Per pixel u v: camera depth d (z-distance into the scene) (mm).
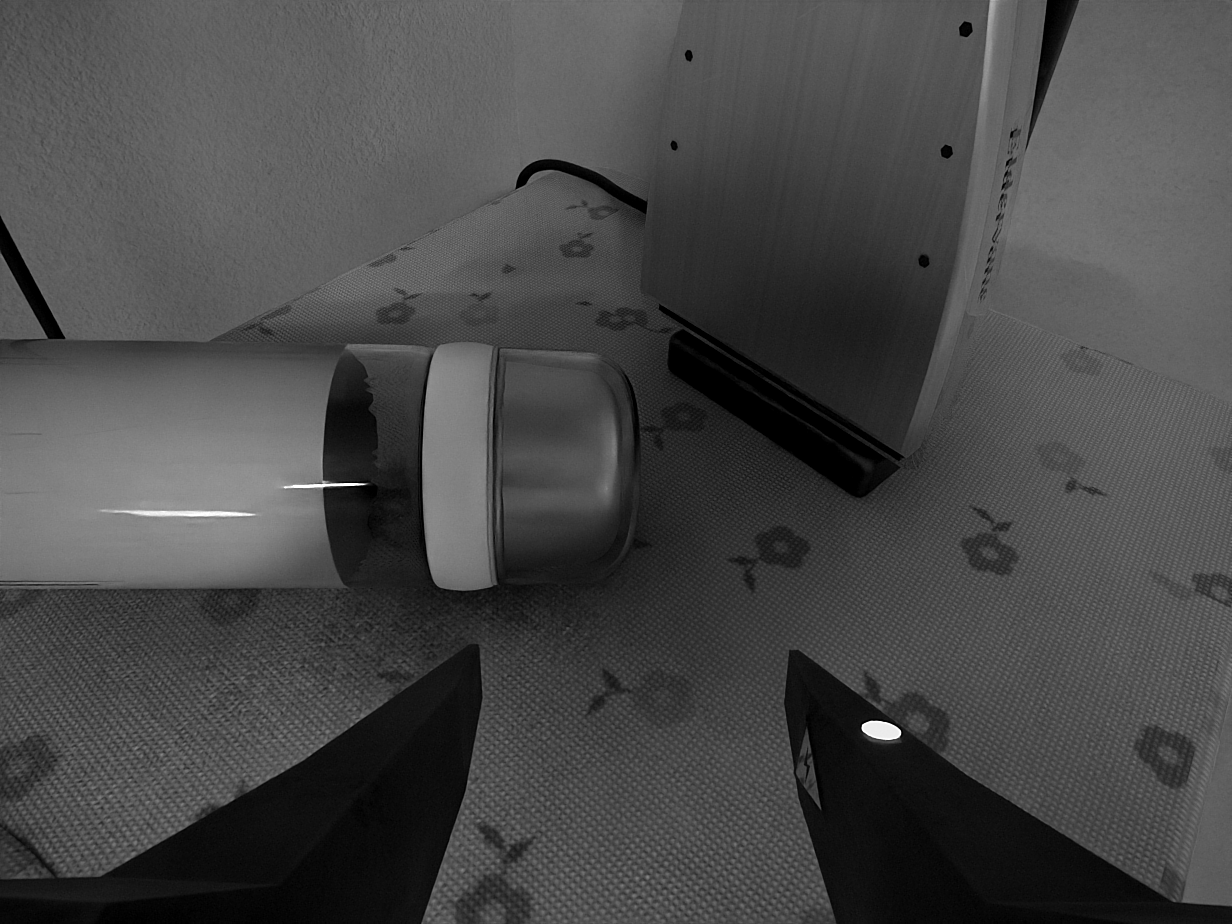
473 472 179
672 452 266
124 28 338
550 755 189
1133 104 325
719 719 197
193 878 67
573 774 186
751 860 173
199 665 203
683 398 287
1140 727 198
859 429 241
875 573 232
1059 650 214
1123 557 238
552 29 493
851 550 238
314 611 217
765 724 196
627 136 503
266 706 196
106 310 388
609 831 177
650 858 173
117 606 216
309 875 71
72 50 326
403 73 463
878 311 203
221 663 204
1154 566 236
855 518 247
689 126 222
